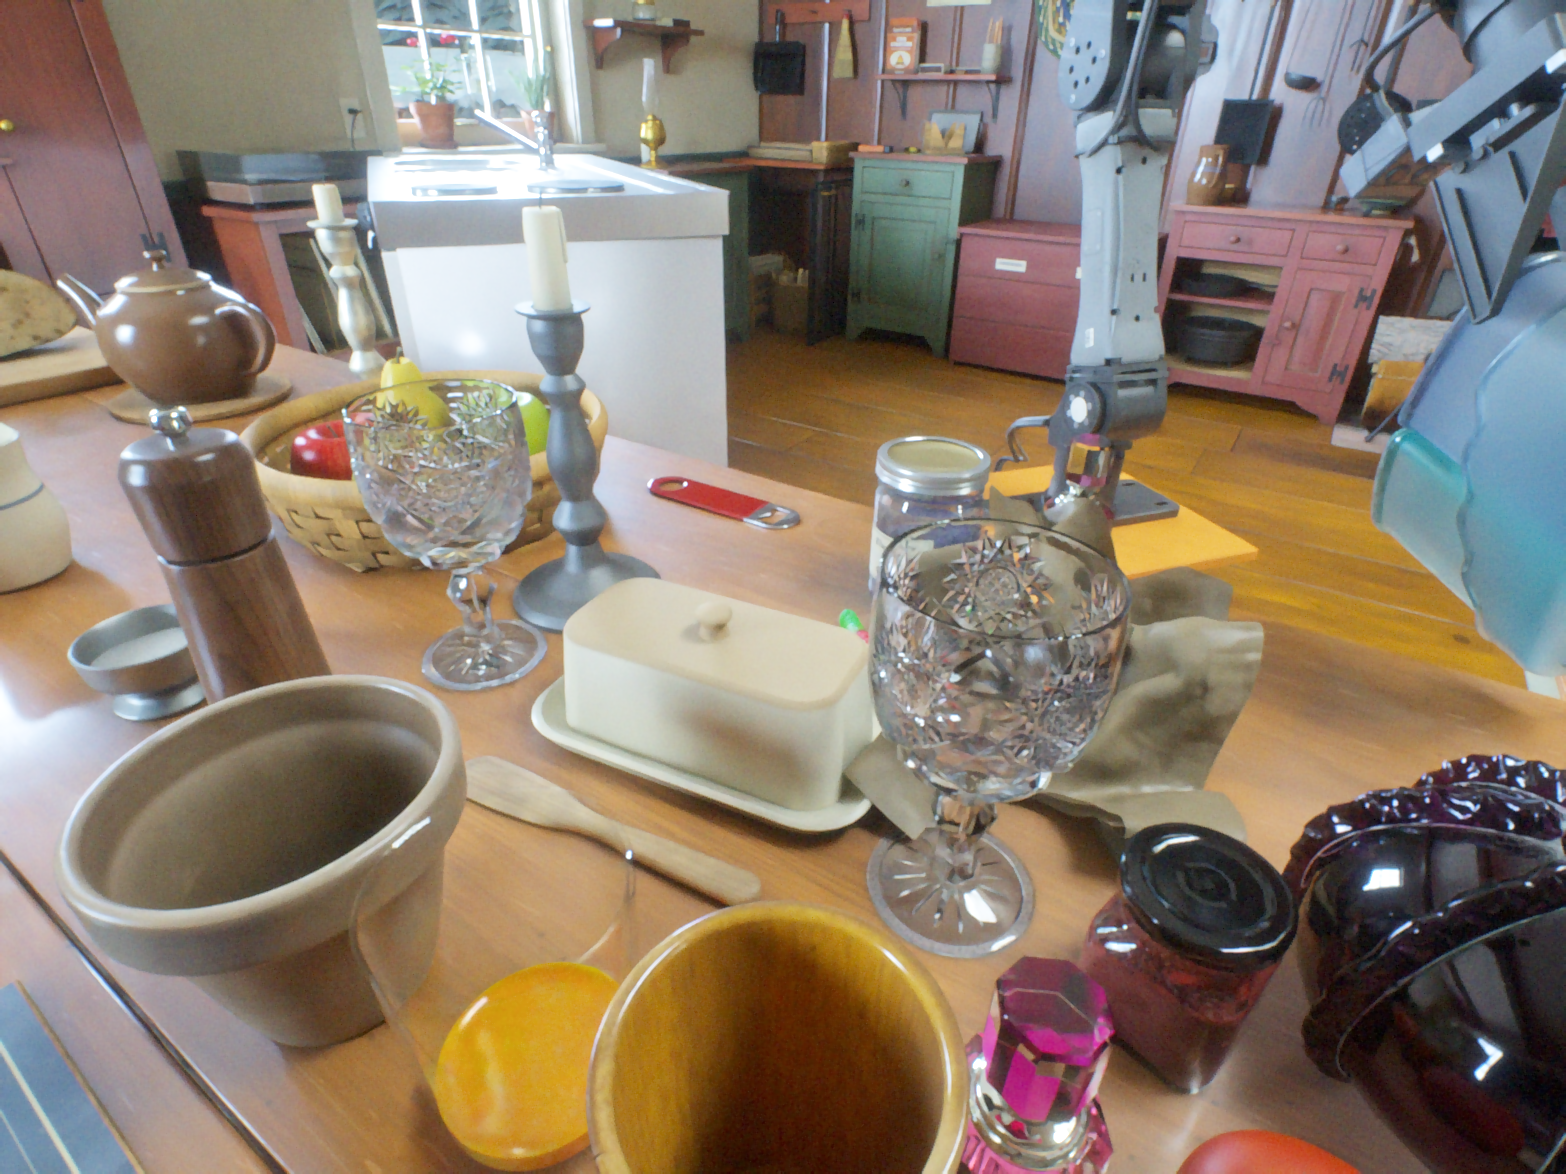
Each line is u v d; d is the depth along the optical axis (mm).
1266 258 3067
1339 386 3111
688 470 746
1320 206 3179
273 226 2138
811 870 359
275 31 2403
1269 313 3446
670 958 173
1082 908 344
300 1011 263
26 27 1796
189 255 2383
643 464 757
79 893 224
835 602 553
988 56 3484
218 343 827
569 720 424
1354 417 3277
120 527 629
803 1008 196
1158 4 571
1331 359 3089
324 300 2367
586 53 3302
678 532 639
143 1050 285
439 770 269
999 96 3671
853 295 4038
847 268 4423
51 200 1913
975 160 3537
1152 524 773
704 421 1689
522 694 462
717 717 376
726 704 370
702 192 1472
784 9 4004
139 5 2131
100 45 1907
